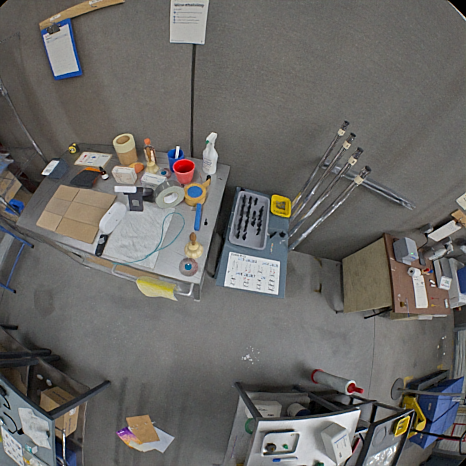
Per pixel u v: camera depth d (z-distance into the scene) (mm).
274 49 460
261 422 611
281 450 536
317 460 498
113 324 1332
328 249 1712
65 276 1408
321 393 1282
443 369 1361
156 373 1225
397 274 1088
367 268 1386
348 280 1607
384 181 844
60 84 579
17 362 604
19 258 1348
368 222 1202
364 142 694
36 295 1256
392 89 429
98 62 516
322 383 1200
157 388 1170
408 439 766
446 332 1660
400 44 258
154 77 613
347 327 1593
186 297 1538
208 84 634
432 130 470
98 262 1372
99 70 555
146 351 1290
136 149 1005
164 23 395
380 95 475
